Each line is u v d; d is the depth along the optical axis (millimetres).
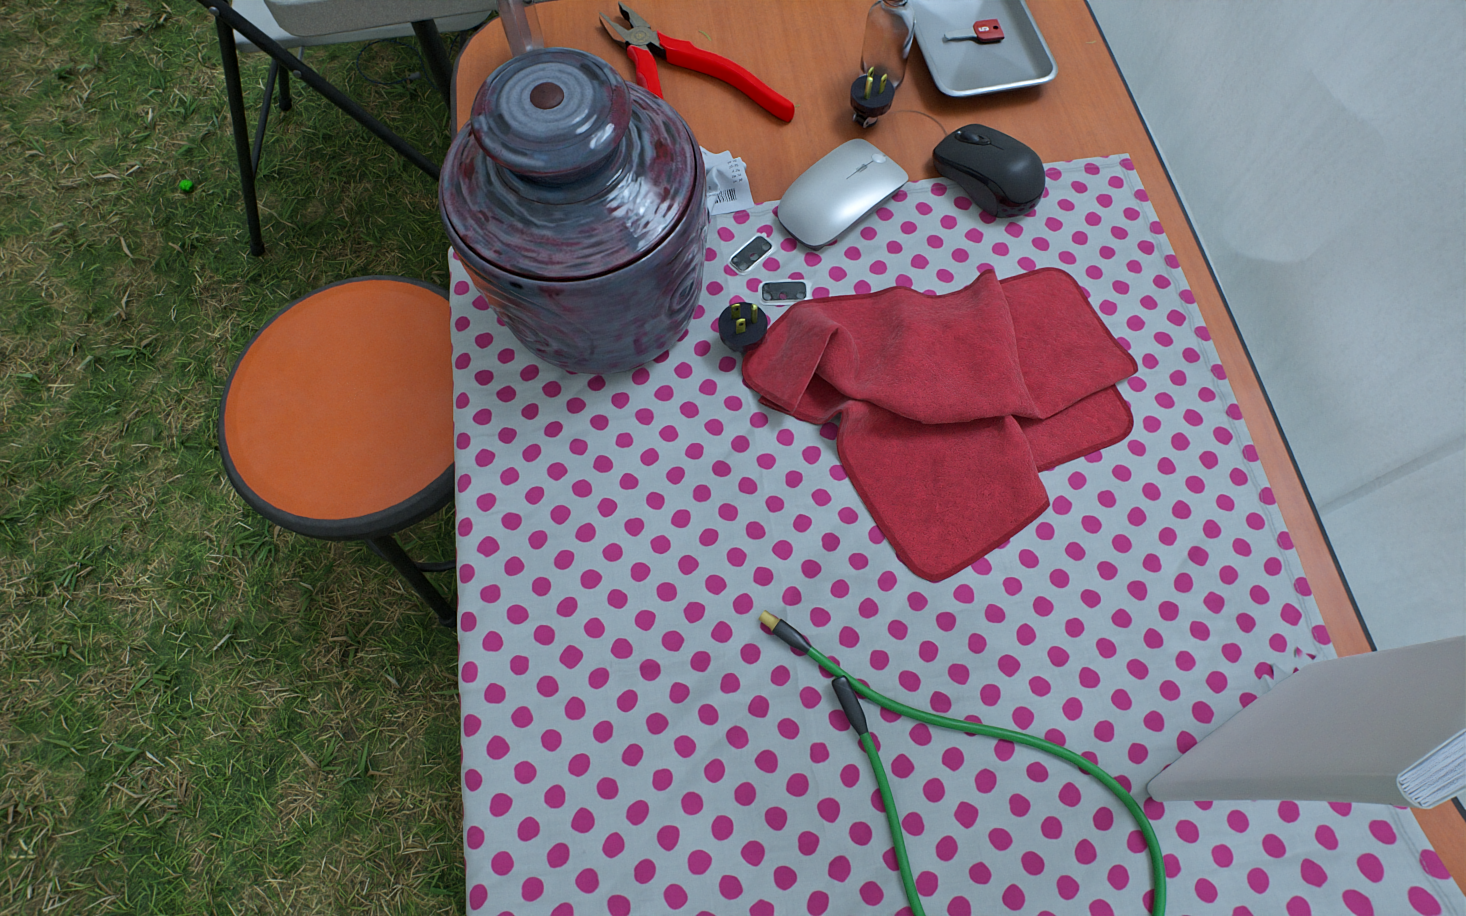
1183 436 583
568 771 505
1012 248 647
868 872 481
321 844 1164
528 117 452
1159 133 728
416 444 902
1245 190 628
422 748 1214
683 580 549
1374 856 478
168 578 1320
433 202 1602
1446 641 410
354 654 1269
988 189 637
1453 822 486
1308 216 567
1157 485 569
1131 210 659
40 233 1594
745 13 753
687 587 548
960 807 493
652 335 562
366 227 1582
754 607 542
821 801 496
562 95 456
